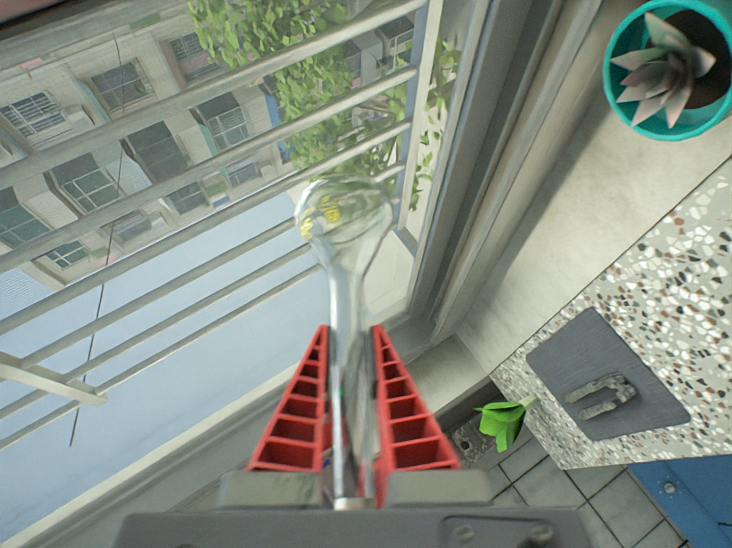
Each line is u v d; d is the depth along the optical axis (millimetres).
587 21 285
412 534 107
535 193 516
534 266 606
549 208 522
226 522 107
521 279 651
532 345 721
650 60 274
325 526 107
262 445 141
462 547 105
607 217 454
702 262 387
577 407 694
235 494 123
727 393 435
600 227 469
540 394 785
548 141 402
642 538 1269
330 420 290
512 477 1330
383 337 193
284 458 147
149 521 106
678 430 523
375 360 182
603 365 582
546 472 1337
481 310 820
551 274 583
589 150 431
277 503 121
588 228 484
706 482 1135
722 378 431
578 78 336
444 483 129
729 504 1103
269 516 108
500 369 881
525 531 109
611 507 1300
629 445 626
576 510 114
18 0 117
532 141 381
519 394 862
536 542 105
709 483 1128
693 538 1205
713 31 257
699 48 267
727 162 330
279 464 149
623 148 398
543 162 450
